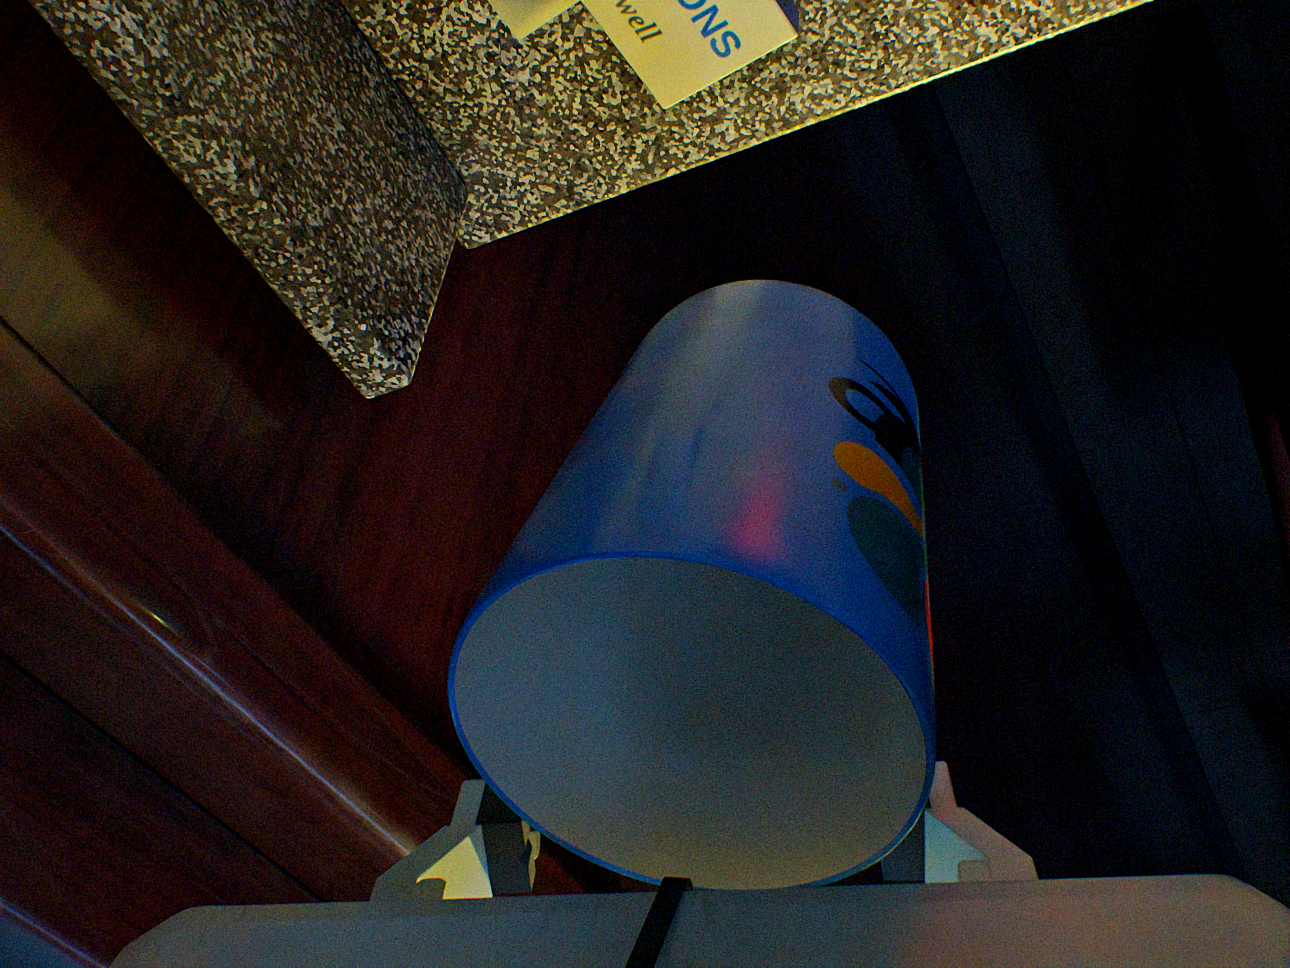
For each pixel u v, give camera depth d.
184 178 0.342
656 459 0.252
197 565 0.326
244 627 0.335
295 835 0.371
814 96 0.411
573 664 0.301
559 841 0.281
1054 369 1.675
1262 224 1.137
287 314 0.394
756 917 0.237
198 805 0.363
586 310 0.579
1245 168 1.181
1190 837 2.086
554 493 0.263
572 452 0.283
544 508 0.260
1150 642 2.039
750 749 0.302
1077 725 1.423
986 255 1.569
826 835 0.277
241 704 0.331
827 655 0.311
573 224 0.589
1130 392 1.689
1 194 0.311
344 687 0.364
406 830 0.374
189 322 0.356
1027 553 1.404
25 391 0.293
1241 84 1.384
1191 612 1.975
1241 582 1.918
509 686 0.281
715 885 0.281
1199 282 1.562
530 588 0.287
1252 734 2.172
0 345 0.290
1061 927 0.229
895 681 0.282
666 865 0.285
